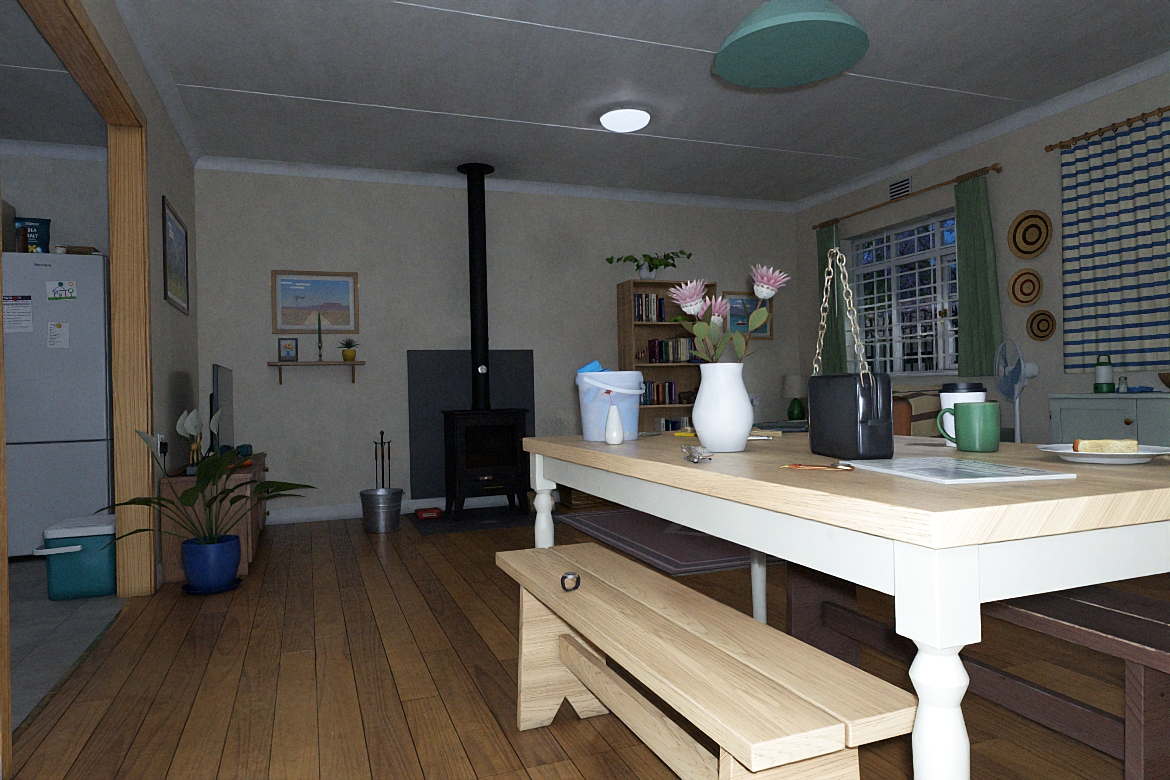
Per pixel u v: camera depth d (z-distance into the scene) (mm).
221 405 4234
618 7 3277
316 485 5403
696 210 6547
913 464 1197
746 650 1256
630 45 3640
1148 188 3953
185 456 4512
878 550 916
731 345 6653
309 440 5390
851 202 6209
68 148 4862
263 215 5303
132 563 3409
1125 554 943
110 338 4494
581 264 6156
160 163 3918
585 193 6166
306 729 2001
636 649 1273
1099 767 1704
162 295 3892
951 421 1571
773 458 1417
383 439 5574
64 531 3384
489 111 4445
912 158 5531
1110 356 4146
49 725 2065
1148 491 901
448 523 5128
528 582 1792
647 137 4956
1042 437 4640
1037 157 4633
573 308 6126
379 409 5567
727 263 6651
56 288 4281
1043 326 4603
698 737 1900
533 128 4749
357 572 3779
